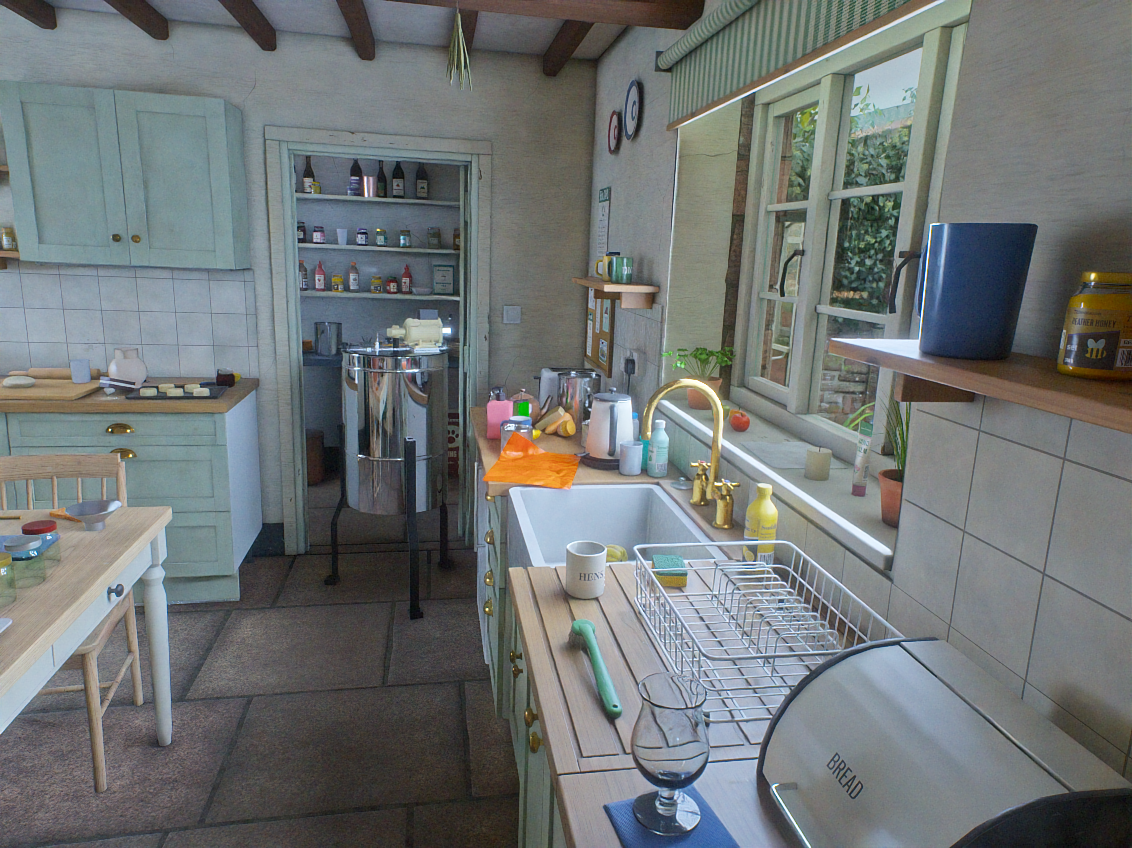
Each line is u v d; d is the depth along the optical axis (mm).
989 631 1107
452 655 3067
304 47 3499
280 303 3696
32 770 2363
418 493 3364
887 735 875
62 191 3186
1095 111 947
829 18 1526
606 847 898
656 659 1317
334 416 5368
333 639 3158
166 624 2409
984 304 938
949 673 948
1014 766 790
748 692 1223
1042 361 968
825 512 1565
